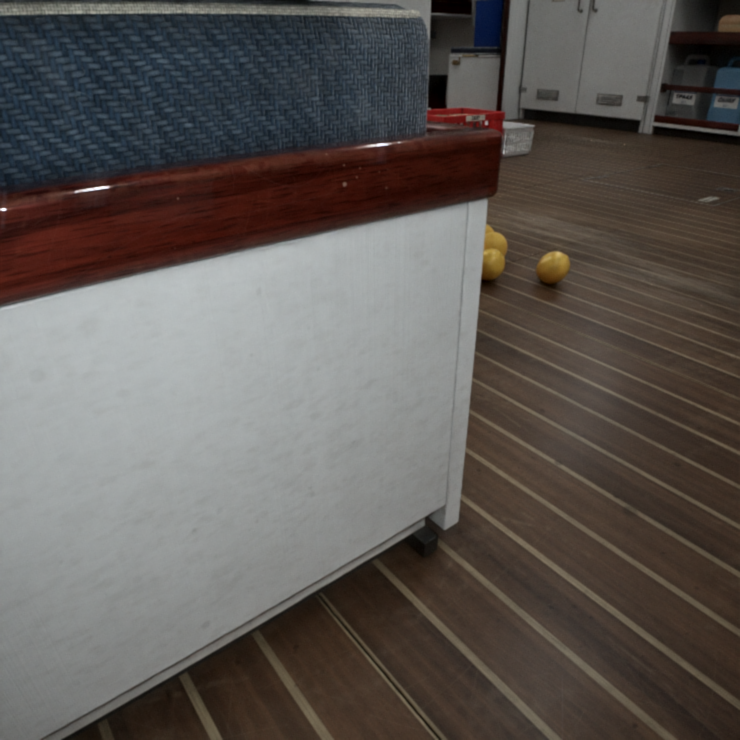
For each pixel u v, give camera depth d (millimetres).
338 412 394
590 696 423
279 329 336
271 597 428
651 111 3271
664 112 3320
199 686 434
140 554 337
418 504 502
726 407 767
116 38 248
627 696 422
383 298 378
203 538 363
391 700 424
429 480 498
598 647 459
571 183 2055
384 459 447
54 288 246
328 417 390
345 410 398
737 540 557
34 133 242
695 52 3281
